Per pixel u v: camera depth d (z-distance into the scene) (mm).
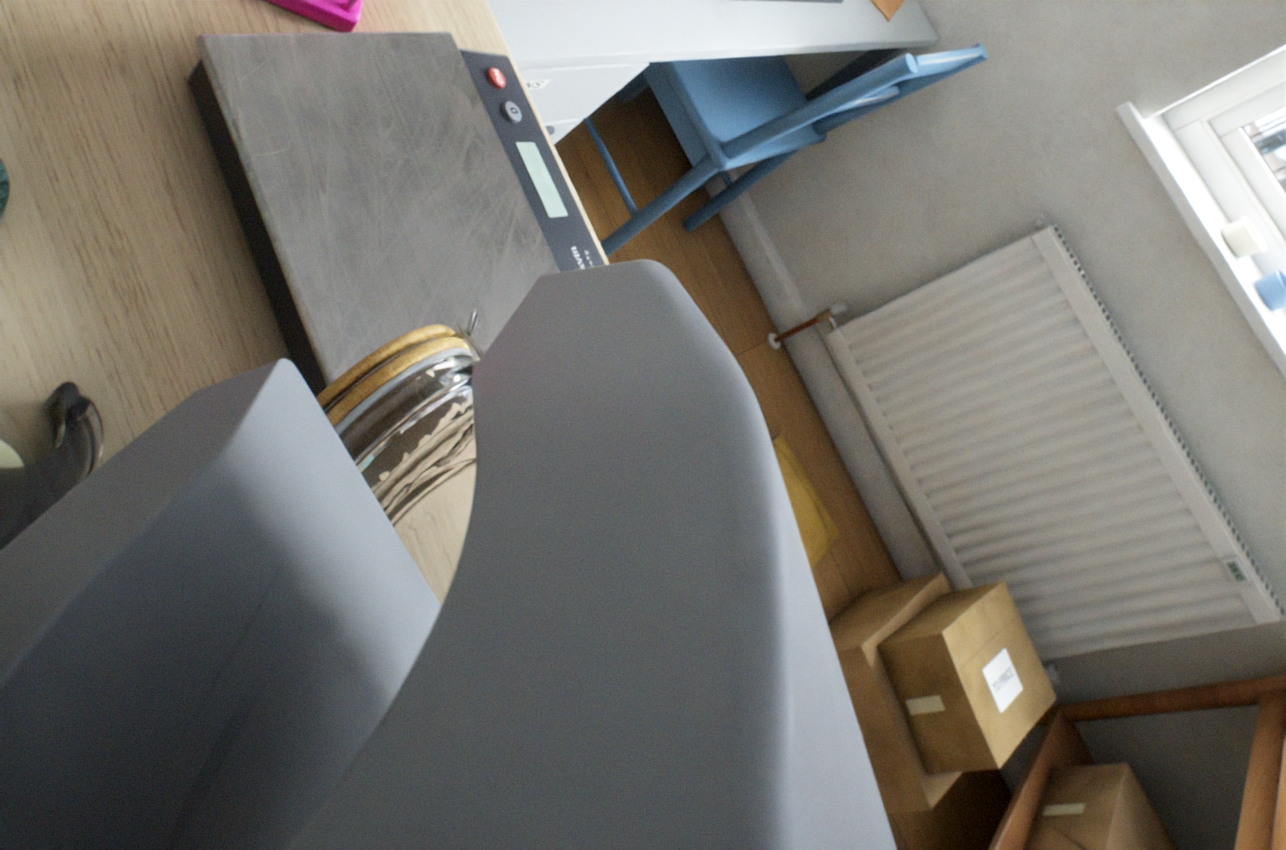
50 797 71
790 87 2037
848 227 2191
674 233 2240
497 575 65
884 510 2203
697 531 64
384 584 124
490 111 672
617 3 1205
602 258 696
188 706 86
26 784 70
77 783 74
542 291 111
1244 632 1768
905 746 1637
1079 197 1857
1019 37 1893
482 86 680
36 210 466
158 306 483
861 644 1691
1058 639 1918
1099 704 1881
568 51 1086
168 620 85
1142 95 1763
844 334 2153
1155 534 1777
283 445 109
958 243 2027
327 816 53
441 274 556
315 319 487
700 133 1744
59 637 75
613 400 82
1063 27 1837
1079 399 1832
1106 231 1833
